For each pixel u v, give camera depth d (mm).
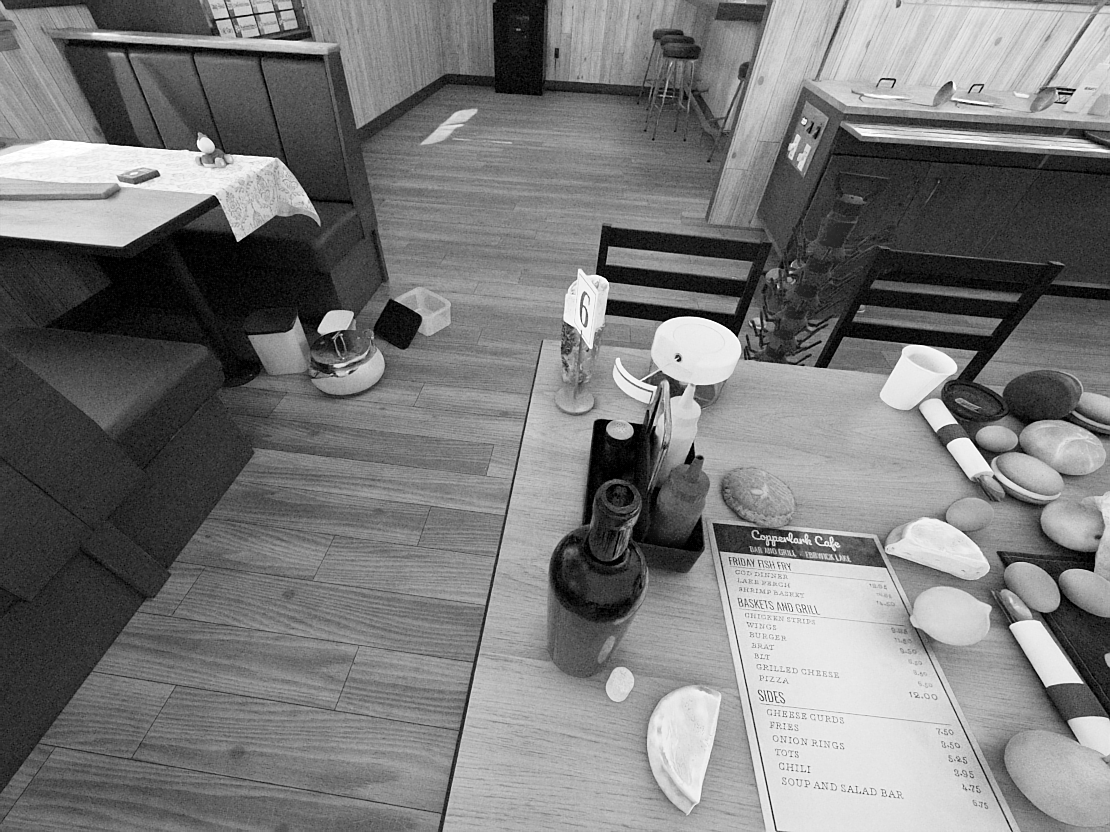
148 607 1248
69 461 1002
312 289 2064
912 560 593
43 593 1004
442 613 1263
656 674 490
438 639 1215
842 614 539
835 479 687
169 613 1239
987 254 2466
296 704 1099
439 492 1547
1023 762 417
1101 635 531
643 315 1204
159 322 2183
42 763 1005
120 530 1165
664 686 482
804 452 723
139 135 2033
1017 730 464
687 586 560
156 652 1170
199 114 1950
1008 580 560
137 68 1871
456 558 1379
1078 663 508
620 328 2277
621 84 6208
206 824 944
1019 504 665
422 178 3702
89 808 956
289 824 949
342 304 2119
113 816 948
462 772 426
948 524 589
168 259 1542
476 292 2475
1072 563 596
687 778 397
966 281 2670
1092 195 2217
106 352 1301
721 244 1062
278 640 1200
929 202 2326
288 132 1951
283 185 1693
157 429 1215
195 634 1203
